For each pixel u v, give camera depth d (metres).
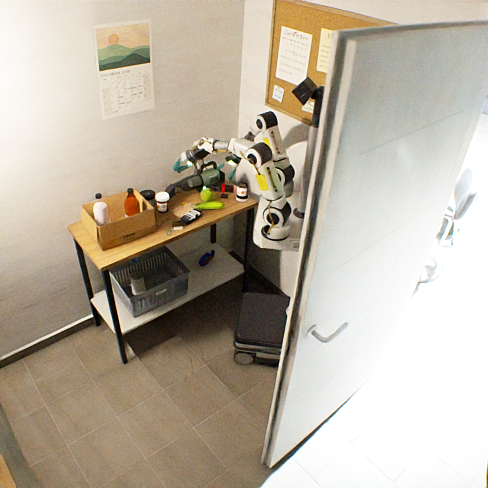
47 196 2.109
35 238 2.184
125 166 2.328
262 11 2.177
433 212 1.751
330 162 1.033
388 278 1.769
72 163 2.108
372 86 0.966
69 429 2.185
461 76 1.281
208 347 2.688
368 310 1.803
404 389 2.503
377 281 1.689
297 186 2.506
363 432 2.276
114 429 2.211
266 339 2.449
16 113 1.792
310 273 1.256
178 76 2.241
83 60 1.866
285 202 1.872
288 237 1.942
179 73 2.235
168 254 2.734
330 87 0.930
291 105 2.276
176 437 2.203
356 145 1.050
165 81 2.207
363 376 2.399
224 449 2.168
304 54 2.067
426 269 3.332
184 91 2.317
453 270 3.394
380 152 1.156
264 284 3.164
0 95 1.705
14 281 2.225
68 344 2.628
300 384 1.696
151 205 2.195
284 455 2.144
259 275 3.174
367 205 1.268
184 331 2.777
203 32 2.190
